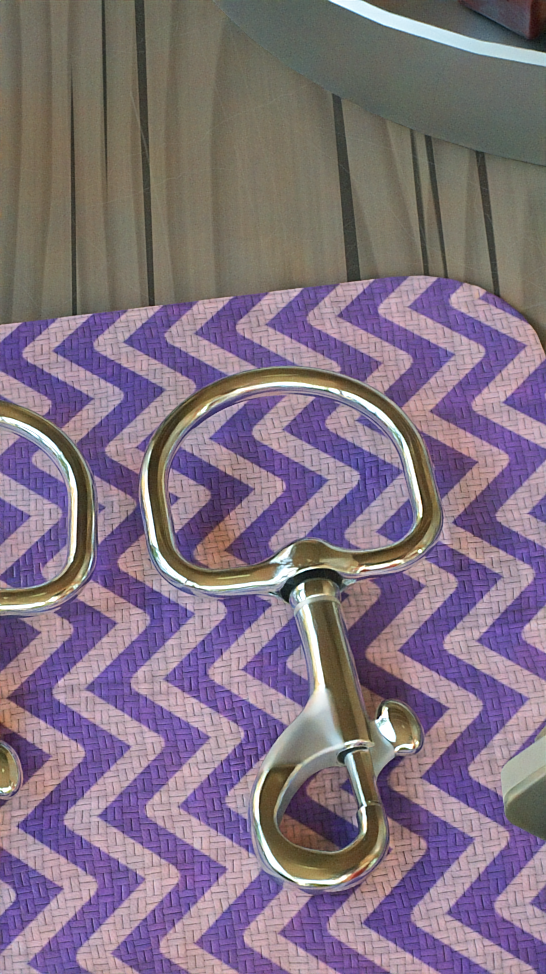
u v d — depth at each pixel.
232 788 0.586
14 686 0.606
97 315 0.670
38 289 0.680
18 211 0.696
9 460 0.645
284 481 0.635
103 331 0.667
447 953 0.558
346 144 0.701
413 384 0.649
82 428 0.649
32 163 0.706
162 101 0.716
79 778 0.591
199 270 0.679
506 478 0.630
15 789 0.583
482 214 0.683
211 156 0.703
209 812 0.583
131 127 0.711
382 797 0.582
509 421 0.640
